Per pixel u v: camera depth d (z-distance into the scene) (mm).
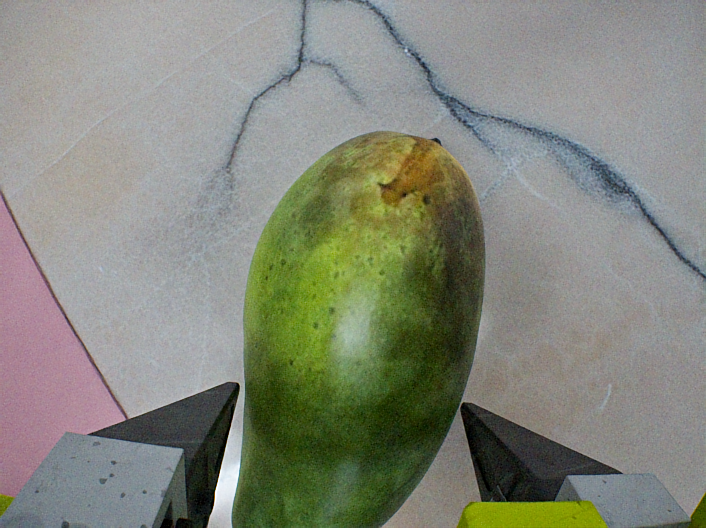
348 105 184
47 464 64
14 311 171
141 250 176
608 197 174
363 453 113
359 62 187
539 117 181
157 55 191
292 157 180
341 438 113
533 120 180
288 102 185
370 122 182
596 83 183
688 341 163
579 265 170
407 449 115
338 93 185
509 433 120
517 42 187
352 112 183
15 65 194
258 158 181
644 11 189
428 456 121
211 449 99
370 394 110
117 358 168
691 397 159
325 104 184
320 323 112
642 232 171
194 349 168
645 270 169
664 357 162
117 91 188
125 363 168
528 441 115
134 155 183
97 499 61
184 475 76
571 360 164
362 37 189
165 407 109
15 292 172
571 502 62
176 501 71
